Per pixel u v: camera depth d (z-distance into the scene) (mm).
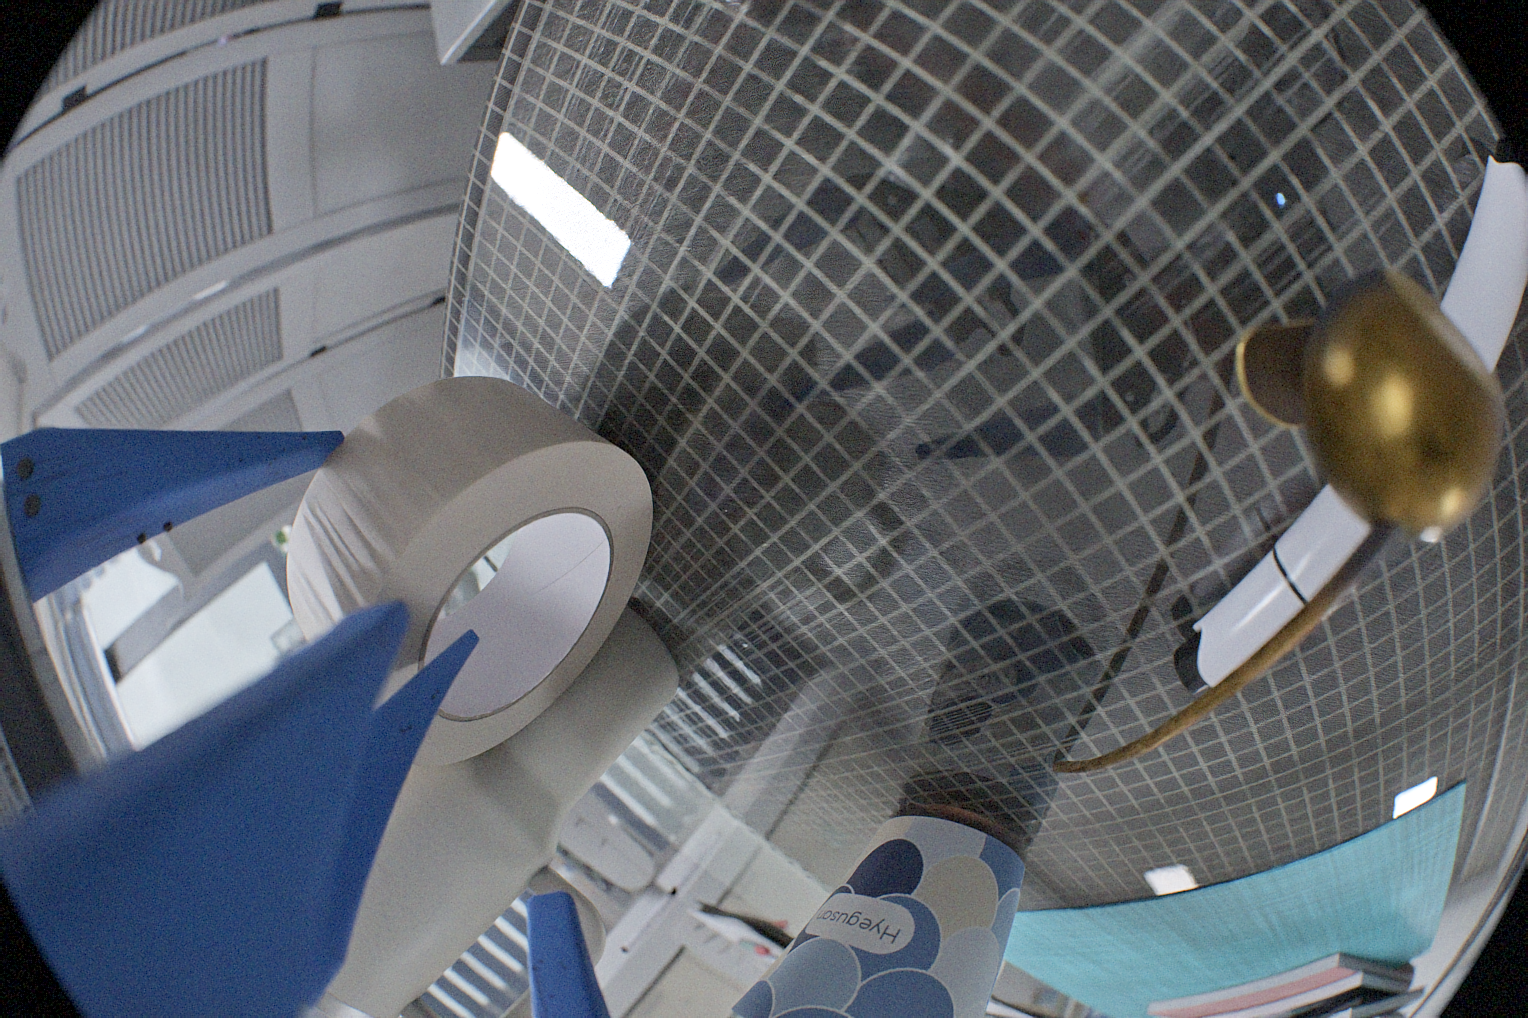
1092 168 69
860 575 155
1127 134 61
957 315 101
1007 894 146
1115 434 94
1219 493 84
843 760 217
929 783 192
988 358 102
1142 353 82
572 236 146
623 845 762
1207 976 148
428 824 138
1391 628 60
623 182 126
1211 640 82
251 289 529
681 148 111
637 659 223
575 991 67
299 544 103
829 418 133
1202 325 71
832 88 86
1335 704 77
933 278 100
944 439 118
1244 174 51
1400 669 59
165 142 228
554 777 183
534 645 184
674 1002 1427
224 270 452
